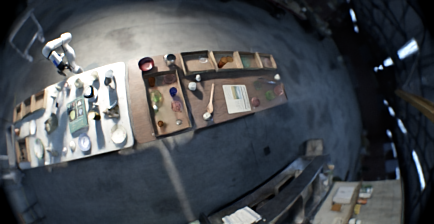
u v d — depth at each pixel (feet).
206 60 4.182
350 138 17.553
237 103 4.273
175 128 3.318
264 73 5.218
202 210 5.141
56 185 2.192
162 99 3.342
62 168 2.714
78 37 3.991
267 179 6.952
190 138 5.803
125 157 4.443
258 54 5.304
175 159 5.315
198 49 7.068
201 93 3.854
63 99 1.995
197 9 7.926
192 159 5.611
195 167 5.573
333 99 15.115
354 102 28.132
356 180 17.383
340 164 12.814
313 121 10.519
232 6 9.776
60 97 1.938
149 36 6.013
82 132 2.200
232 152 6.462
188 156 5.574
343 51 37.560
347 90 24.197
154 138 3.051
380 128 26.206
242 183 6.274
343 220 2.499
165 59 3.587
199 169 5.621
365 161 22.614
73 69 2.468
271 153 7.473
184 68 3.635
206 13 8.153
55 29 2.848
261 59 5.365
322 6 21.667
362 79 32.494
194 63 3.976
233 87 4.358
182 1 7.599
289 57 11.216
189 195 5.128
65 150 1.775
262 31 10.413
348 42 33.553
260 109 4.640
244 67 4.560
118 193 3.865
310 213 4.112
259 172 6.850
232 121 6.864
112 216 3.348
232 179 6.117
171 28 6.683
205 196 5.390
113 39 5.078
